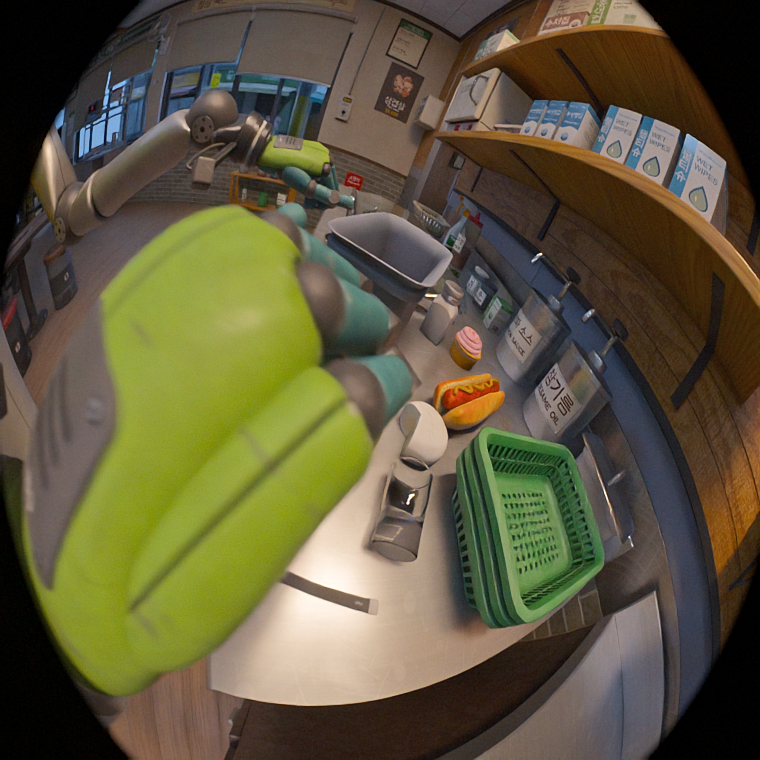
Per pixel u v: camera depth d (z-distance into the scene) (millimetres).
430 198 1797
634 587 221
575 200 397
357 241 289
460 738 129
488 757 83
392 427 293
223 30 743
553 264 378
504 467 256
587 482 293
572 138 255
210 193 2120
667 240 142
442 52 1445
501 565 147
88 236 934
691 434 171
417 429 252
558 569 212
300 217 95
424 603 183
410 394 72
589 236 432
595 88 233
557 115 277
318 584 158
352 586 172
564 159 271
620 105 201
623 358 347
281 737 125
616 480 248
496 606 138
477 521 186
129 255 1183
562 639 285
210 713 282
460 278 814
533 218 636
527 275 700
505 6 533
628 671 120
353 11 1053
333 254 70
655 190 114
